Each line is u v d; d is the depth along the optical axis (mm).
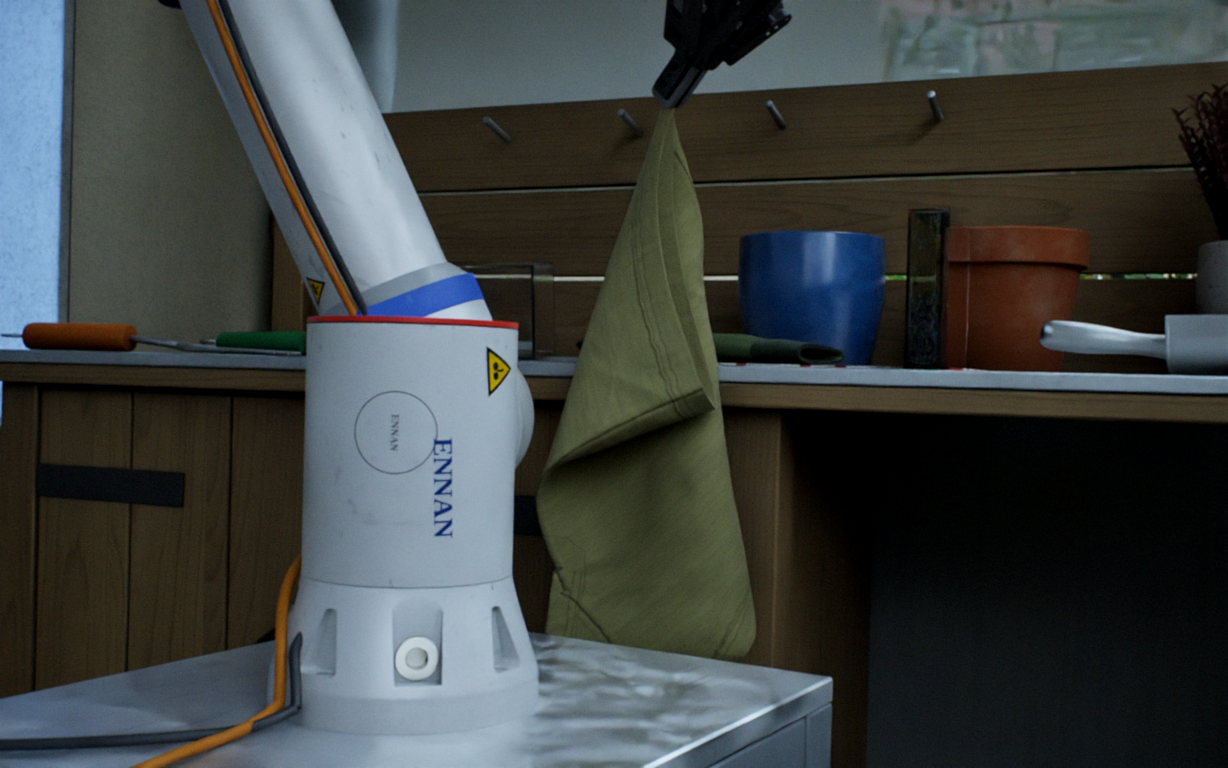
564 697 755
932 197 1321
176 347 1233
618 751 649
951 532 1378
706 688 786
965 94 1309
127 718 686
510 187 1505
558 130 1481
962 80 1310
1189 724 1289
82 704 711
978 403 875
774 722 750
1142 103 1245
